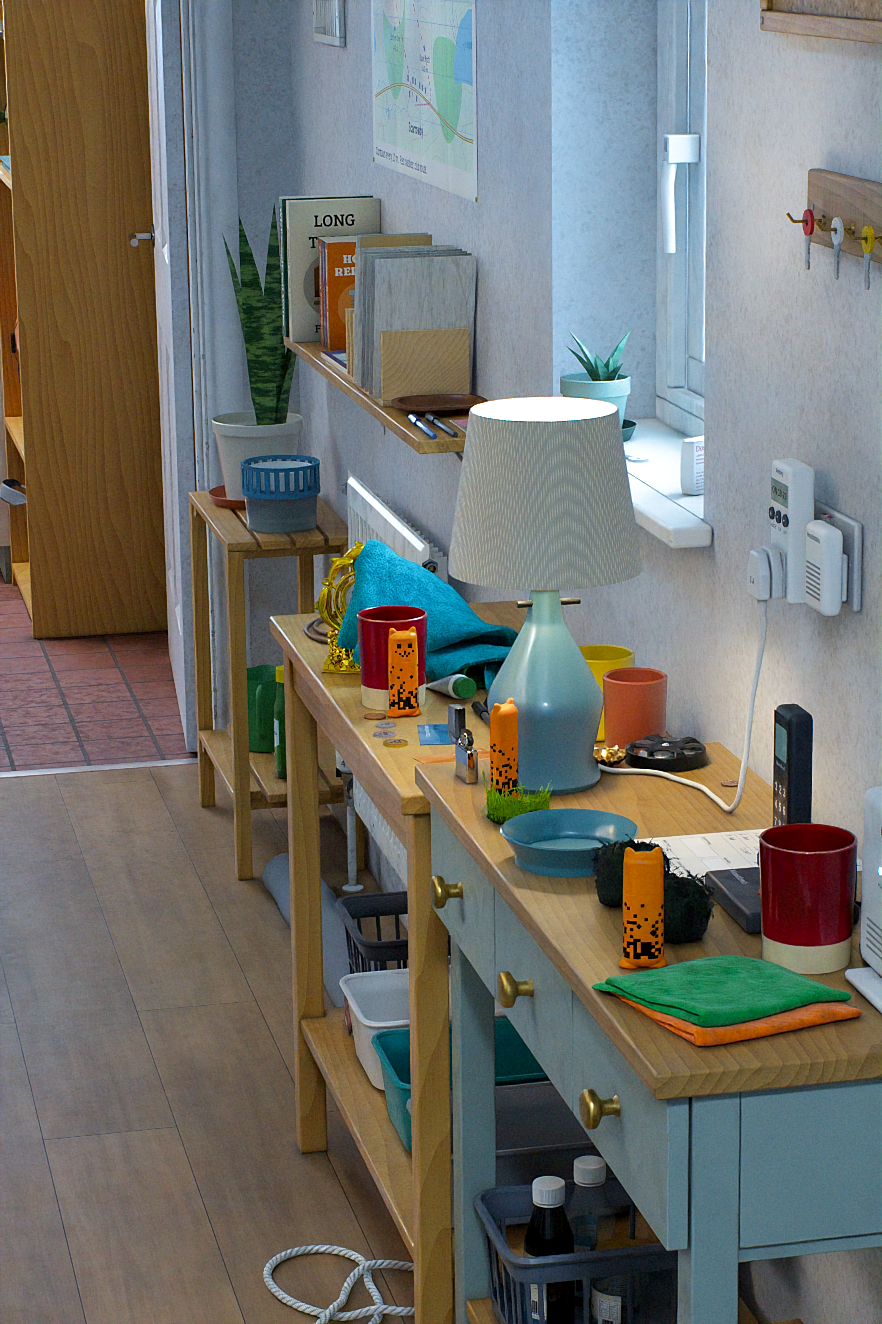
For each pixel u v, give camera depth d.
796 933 2.525
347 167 5.237
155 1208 3.992
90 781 5.957
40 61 6.818
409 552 4.551
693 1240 2.375
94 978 4.856
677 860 2.837
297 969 4.095
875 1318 2.934
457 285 4.309
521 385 4.099
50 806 5.794
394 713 3.505
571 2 3.817
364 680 3.546
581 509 2.955
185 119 5.750
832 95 2.827
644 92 3.866
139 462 7.085
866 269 2.678
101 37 6.836
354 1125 3.750
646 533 3.544
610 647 3.435
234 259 5.774
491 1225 3.157
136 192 6.935
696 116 3.784
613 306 3.924
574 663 3.049
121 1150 4.180
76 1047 4.562
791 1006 2.422
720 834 2.914
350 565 3.684
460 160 4.368
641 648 3.597
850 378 2.829
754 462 3.128
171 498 6.373
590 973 2.543
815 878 2.509
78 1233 3.919
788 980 2.470
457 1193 3.265
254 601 5.961
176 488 6.052
